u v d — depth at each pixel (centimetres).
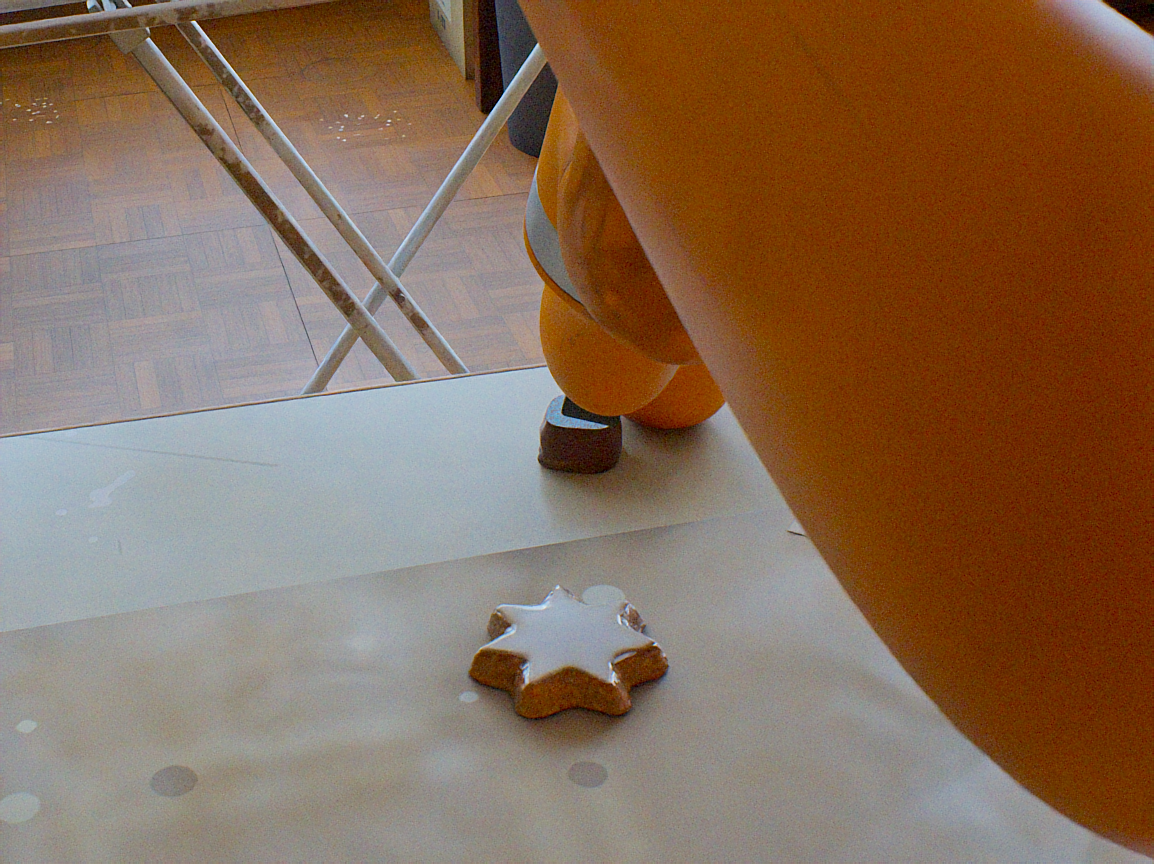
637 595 63.9
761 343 22.5
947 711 21.3
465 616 63.6
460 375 78.7
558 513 68.8
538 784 55.9
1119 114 19.4
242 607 65.0
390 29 360.4
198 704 60.5
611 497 69.5
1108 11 21.0
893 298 20.3
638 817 54.3
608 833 53.9
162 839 55.1
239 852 54.3
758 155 22.3
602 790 55.5
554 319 64.8
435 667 61.2
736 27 22.9
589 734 57.7
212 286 265.8
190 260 274.1
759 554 65.5
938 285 19.8
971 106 20.1
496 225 276.8
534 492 70.2
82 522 70.8
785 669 59.8
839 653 60.3
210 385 240.1
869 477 20.8
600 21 26.0
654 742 57.2
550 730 58.0
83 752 58.8
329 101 328.2
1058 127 19.5
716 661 60.4
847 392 20.9
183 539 69.2
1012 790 54.2
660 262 25.7
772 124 22.1
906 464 20.1
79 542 69.6
